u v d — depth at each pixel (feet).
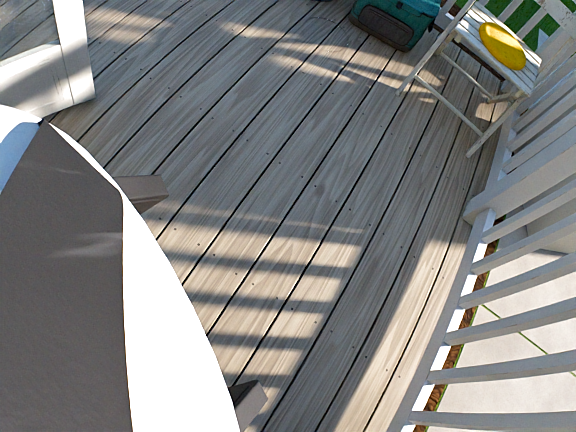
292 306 4.201
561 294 5.312
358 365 4.152
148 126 4.480
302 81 5.292
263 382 3.843
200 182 4.455
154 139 4.445
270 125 4.907
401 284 4.623
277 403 3.802
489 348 4.643
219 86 4.923
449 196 5.282
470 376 3.127
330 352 4.128
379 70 5.778
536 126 4.696
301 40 5.578
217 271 4.126
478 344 4.620
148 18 5.040
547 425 1.984
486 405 4.354
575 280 5.508
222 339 3.894
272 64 5.268
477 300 3.867
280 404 3.805
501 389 4.484
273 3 5.739
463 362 4.481
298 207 4.618
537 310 2.824
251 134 4.793
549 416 2.020
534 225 5.361
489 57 4.420
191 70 4.902
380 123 5.391
